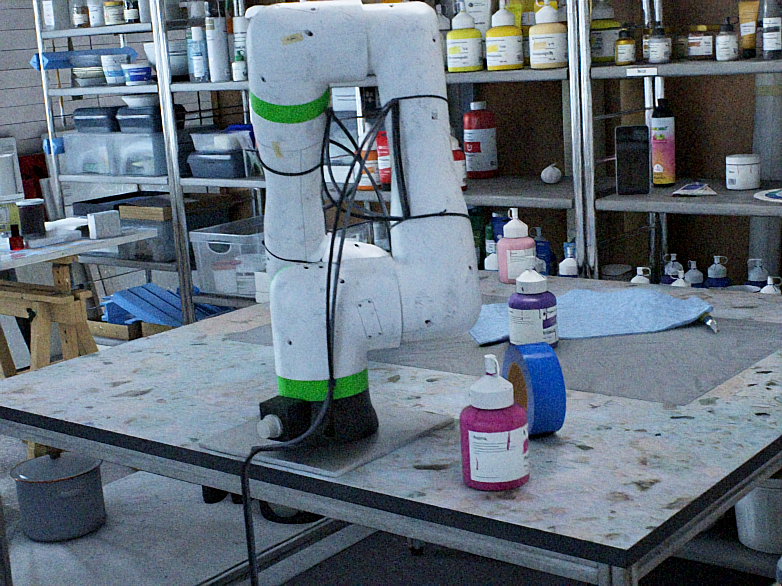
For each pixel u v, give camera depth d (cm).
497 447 158.2
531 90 372.9
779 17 258.8
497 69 299.1
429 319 180.0
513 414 158.9
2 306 403.5
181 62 424.6
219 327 262.3
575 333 235.2
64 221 411.1
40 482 350.5
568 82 344.2
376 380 214.5
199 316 444.0
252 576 176.3
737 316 241.9
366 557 332.8
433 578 317.3
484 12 318.7
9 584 231.5
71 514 354.8
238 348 243.3
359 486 164.9
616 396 196.3
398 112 185.0
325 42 184.8
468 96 379.6
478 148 338.7
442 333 182.5
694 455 168.0
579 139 287.2
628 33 279.9
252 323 264.0
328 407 176.0
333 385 177.9
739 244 342.4
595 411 189.6
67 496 348.0
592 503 153.8
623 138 287.3
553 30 289.9
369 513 166.5
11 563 343.9
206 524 362.4
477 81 301.1
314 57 185.3
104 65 426.6
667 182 299.6
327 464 171.5
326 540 345.1
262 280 396.5
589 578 145.1
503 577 315.2
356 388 181.1
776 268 322.7
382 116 179.8
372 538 345.0
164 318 436.9
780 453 176.6
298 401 178.0
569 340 232.1
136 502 383.7
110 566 337.4
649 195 288.5
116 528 363.9
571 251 302.7
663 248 320.2
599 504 153.3
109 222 394.7
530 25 321.4
